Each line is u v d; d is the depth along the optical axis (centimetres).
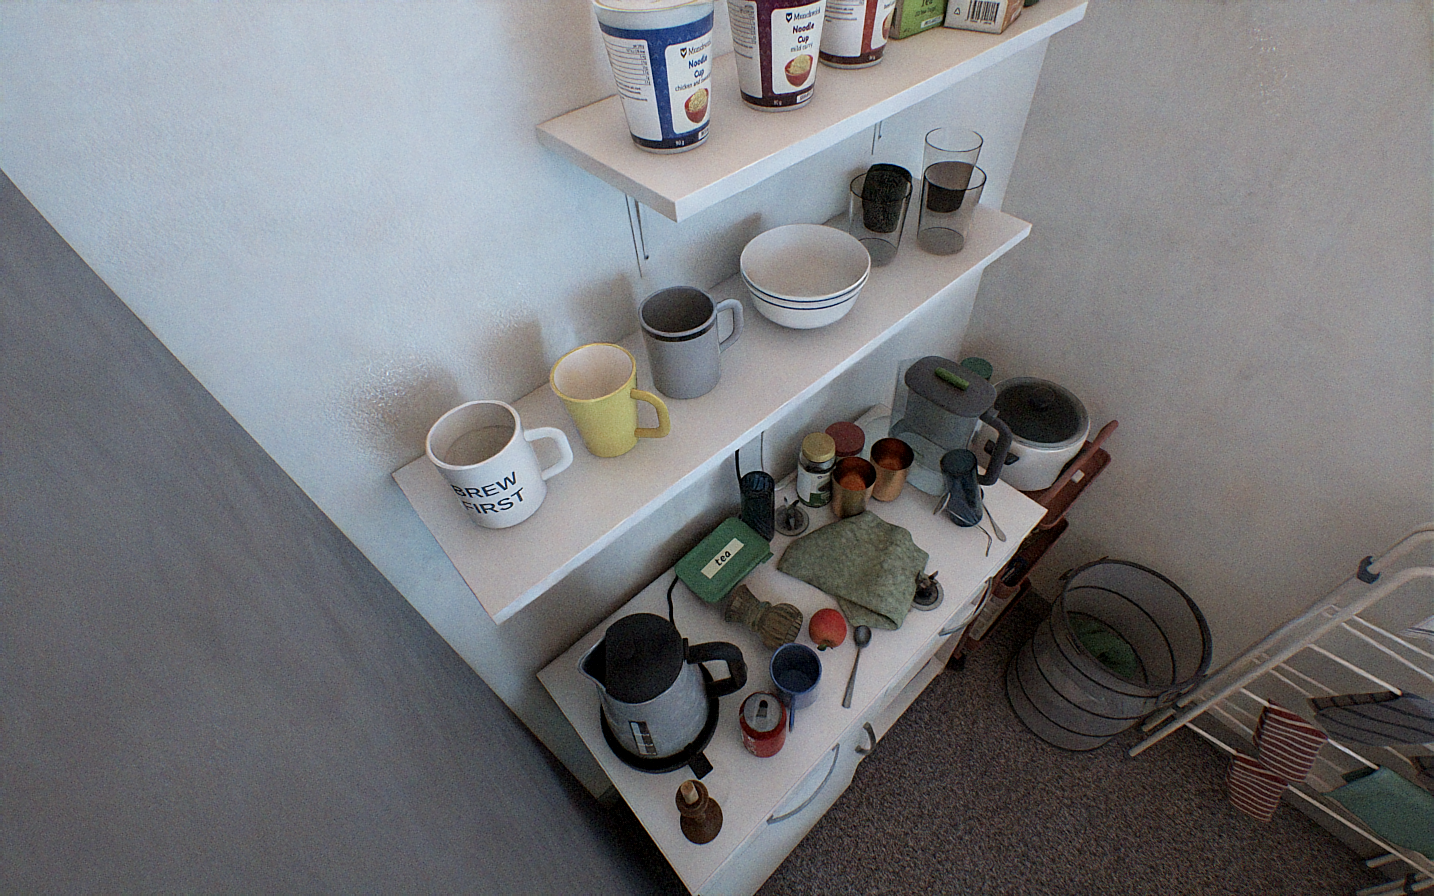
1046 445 123.8
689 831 86.2
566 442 58.4
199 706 17.7
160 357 40.9
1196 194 104.4
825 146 53.5
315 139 45.7
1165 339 121.0
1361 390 101.8
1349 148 87.7
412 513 70.3
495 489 55.5
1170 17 94.7
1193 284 112.1
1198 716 165.5
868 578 106.5
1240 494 126.3
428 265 56.4
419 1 45.5
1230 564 136.4
